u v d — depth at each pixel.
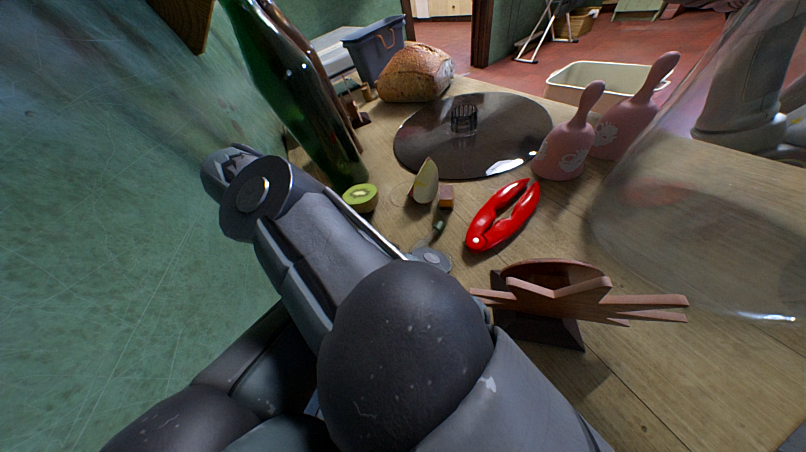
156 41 0.250
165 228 0.138
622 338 0.155
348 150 0.450
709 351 0.140
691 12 1.941
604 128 0.245
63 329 0.080
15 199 0.087
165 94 0.212
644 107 0.217
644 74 1.244
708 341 0.143
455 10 3.992
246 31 1.115
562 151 0.232
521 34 2.330
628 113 0.224
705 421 0.124
